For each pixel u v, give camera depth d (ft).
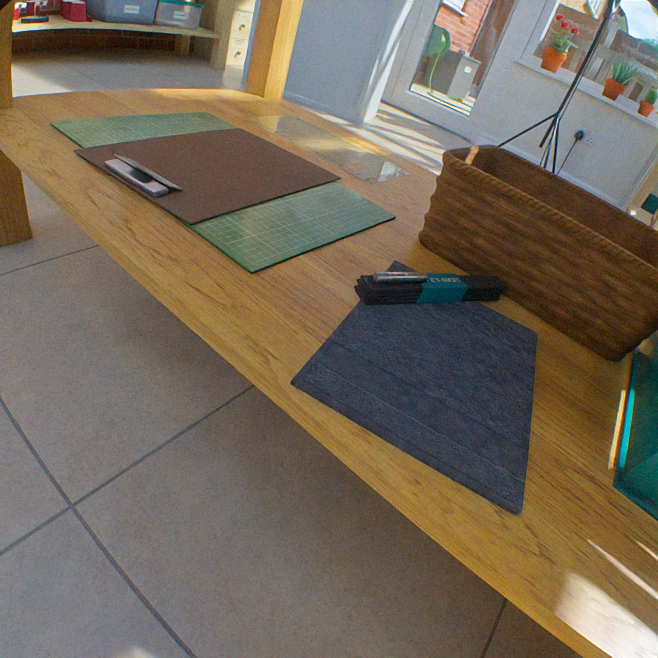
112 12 5.681
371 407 0.973
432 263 1.692
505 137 8.122
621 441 1.149
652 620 0.732
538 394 1.221
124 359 1.888
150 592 1.223
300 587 1.371
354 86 6.745
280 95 3.269
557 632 0.725
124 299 2.185
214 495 1.535
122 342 1.960
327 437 0.919
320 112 6.925
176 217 1.394
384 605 1.395
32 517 1.269
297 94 7.179
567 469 1.015
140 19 6.131
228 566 1.358
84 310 2.041
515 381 1.214
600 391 1.334
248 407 1.887
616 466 1.064
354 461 0.894
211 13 7.816
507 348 1.339
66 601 1.122
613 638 0.691
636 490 0.980
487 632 1.401
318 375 1.003
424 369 1.136
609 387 1.371
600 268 1.370
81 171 1.477
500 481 0.911
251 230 1.455
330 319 1.210
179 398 1.817
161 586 1.247
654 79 6.593
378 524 1.631
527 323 1.538
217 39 7.275
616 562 0.833
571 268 1.435
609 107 6.744
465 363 1.210
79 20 5.300
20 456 1.406
